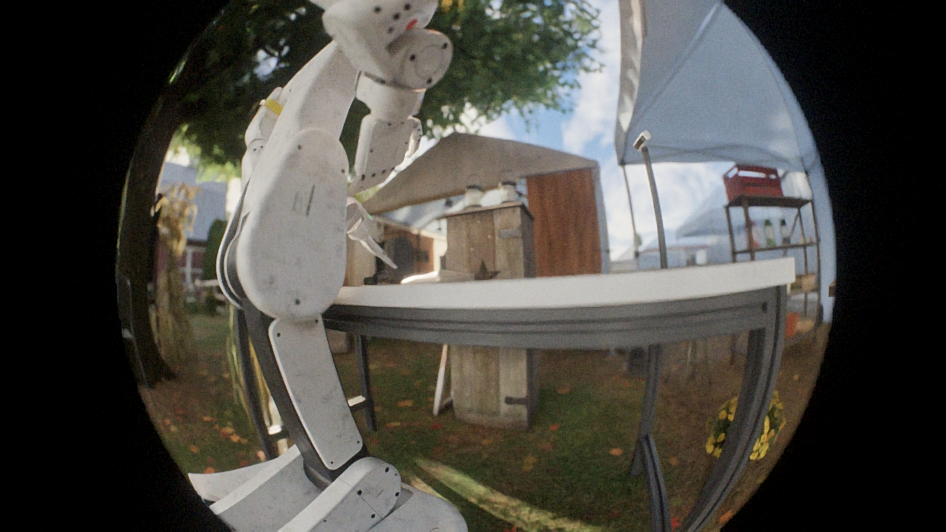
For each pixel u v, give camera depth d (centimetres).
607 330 24.5
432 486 79.5
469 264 142.5
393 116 28.9
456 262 145.6
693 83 126.8
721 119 138.4
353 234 79.6
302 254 27.6
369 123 28.3
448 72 221.3
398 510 33.6
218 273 28.2
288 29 117.7
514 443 113.0
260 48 135.1
